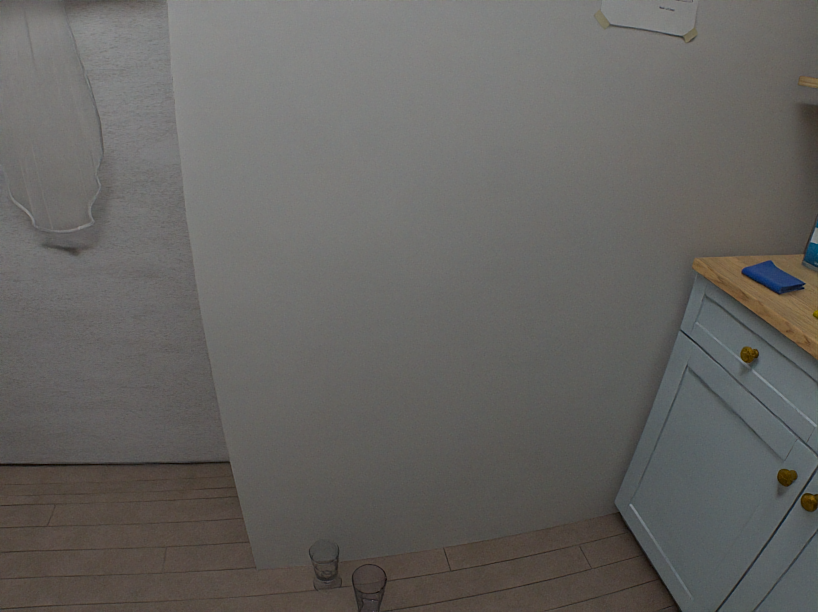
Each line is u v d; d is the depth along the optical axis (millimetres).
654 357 1229
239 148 805
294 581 1297
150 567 1282
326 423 1110
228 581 1276
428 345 1065
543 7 789
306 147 828
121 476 1560
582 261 1045
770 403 896
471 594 1287
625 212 1011
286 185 851
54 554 1269
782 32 883
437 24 774
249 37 728
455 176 904
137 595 1200
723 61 892
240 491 1161
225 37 720
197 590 1239
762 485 918
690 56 875
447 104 840
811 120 996
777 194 1073
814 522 786
